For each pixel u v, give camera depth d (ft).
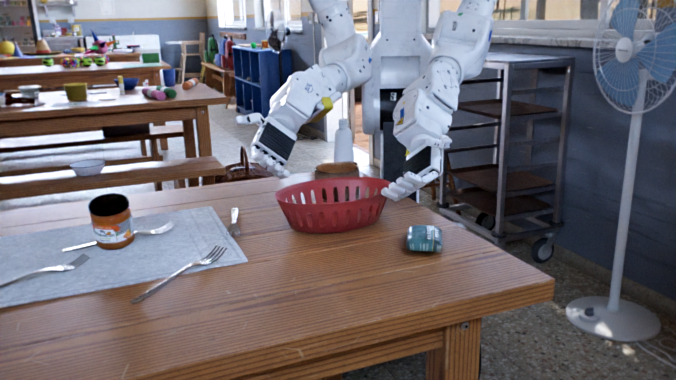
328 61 5.139
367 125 5.536
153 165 9.218
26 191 8.027
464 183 11.157
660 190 7.173
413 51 5.300
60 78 15.709
